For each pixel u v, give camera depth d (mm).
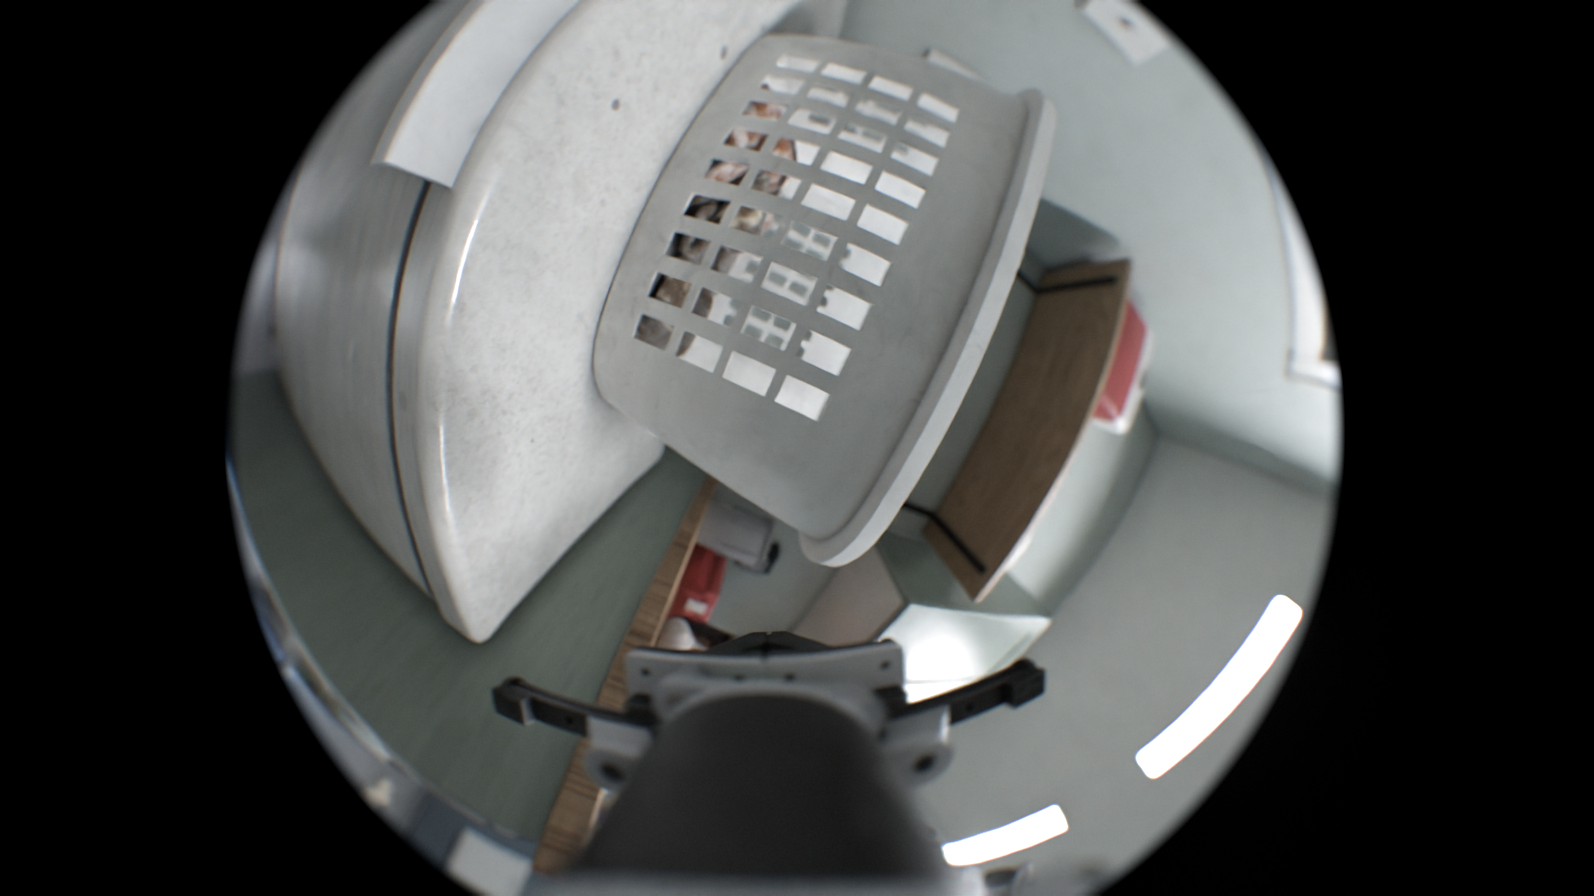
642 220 172
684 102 124
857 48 112
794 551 822
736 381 495
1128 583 743
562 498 235
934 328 170
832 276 171
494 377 113
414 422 74
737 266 430
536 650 163
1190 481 578
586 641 201
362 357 63
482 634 128
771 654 73
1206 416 420
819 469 203
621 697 168
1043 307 596
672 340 193
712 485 614
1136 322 383
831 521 218
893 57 111
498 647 141
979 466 697
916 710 54
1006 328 663
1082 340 455
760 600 875
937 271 161
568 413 205
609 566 302
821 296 175
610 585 278
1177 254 212
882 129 136
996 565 516
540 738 101
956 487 756
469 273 72
